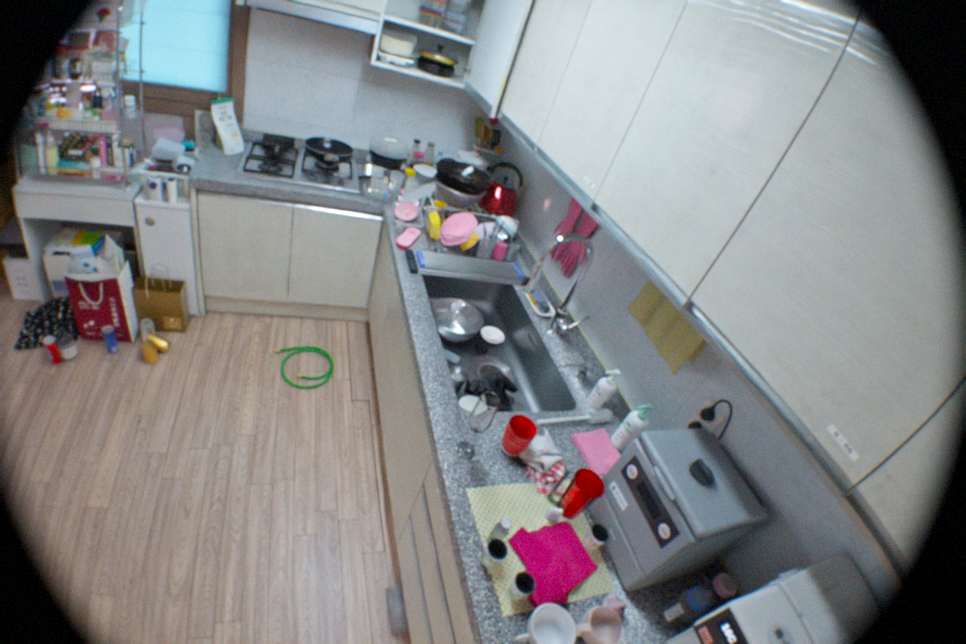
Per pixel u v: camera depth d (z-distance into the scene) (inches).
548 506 44.52
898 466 20.02
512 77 69.05
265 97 88.22
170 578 54.81
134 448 66.95
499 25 71.18
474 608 34.67
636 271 57.70
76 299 73.14
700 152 34.34
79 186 70.90
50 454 60.46
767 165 28.73
